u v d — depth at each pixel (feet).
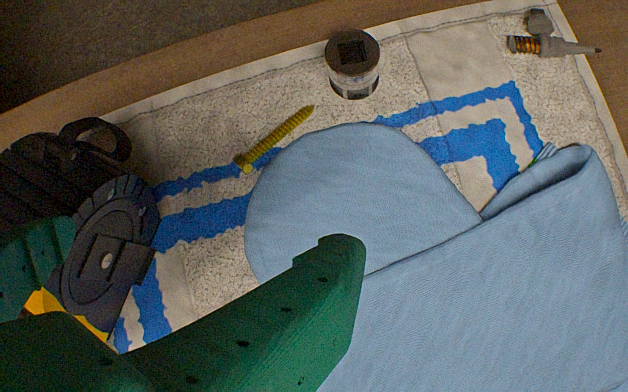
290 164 0.704
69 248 0.364
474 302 0.629
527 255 0.611
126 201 0.585
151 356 0.191
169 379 0.178
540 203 0.623
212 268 0.698
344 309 0.250
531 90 0.696
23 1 4.473
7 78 4.291
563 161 0.658
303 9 0.772
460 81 0.710
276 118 0.728
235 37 0.775
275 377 0.202
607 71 0.701
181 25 4.135
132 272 0.663
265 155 0.720
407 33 0.732
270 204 0.698
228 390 0.180
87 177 0.522
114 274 0.613
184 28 4.125
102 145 0.752
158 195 0.726
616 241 0.582
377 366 0.636
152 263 0.709
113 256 0.600
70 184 0.514
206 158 0.728
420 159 0.681
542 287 0.602
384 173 0.674
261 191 0.704
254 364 0.195
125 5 4.258
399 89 0.717
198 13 4.139
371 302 0.653
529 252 0.611
